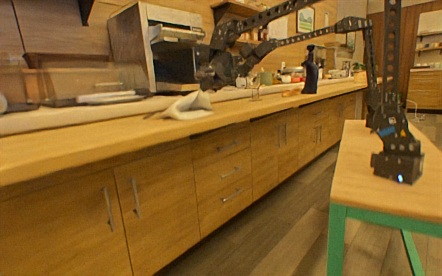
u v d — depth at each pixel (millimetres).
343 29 1050
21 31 1022
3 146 473
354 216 521
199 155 1076
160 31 969
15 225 610
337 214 537
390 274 1005
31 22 1043
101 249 786
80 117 673
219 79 773
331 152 2600
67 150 414
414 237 1217
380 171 614
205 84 761
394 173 585
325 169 2148
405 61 5013
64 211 691
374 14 5219
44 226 658
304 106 1766
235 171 1224
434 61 4693
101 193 765
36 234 646
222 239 1287
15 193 603
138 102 802
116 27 1180
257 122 1403
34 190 640
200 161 1085
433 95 4329
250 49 1145
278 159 1655
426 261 1065
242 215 1499
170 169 962
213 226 1207
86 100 727
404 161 562
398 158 573
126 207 836
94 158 436
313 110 2036
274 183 1651
